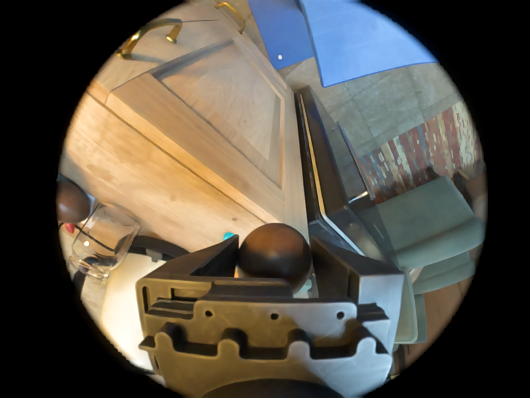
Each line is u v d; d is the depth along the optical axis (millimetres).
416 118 991
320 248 121
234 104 331
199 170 211
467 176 1246
